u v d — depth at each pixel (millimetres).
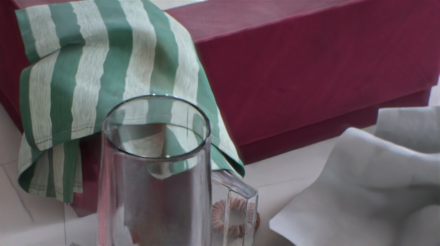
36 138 714
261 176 863
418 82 899
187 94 728
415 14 849
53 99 712
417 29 860
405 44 865
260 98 829
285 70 823
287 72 825
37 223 821
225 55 787
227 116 825
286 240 810
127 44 739
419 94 914
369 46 847
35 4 803
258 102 831
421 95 916
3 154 880
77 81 716
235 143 846
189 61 738
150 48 735
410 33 859
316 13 801
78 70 722
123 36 736
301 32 806
